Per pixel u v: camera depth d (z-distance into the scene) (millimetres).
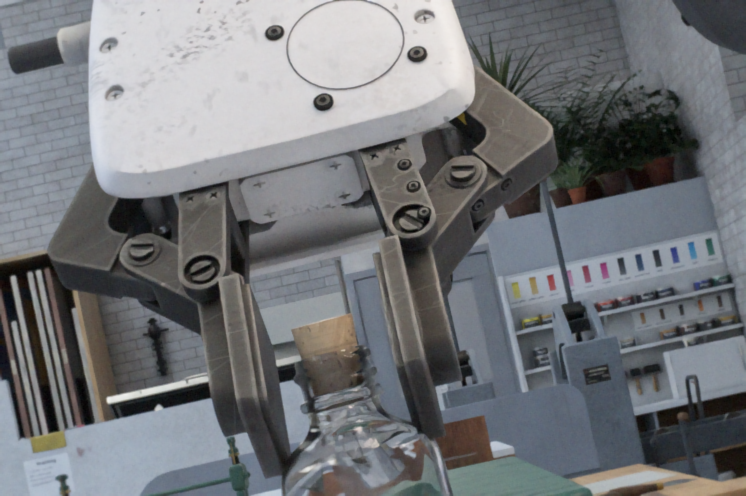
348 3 567
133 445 14369
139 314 18243
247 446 14362
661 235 14699
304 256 575
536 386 14612
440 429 519
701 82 14055
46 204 18323
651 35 15749
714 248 14674
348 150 547
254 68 559
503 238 14706
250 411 503
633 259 14673
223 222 541
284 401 14383
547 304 14655
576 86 17253
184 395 16679
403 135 546
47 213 18317
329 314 18224
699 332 14542
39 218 18314
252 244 579
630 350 14468
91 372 17104
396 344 506
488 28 17296
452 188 542
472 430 3166
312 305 18232
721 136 13752
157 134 553
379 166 544
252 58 561
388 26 561
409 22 562
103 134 558
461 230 542
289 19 566
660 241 14695
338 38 560
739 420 9446
